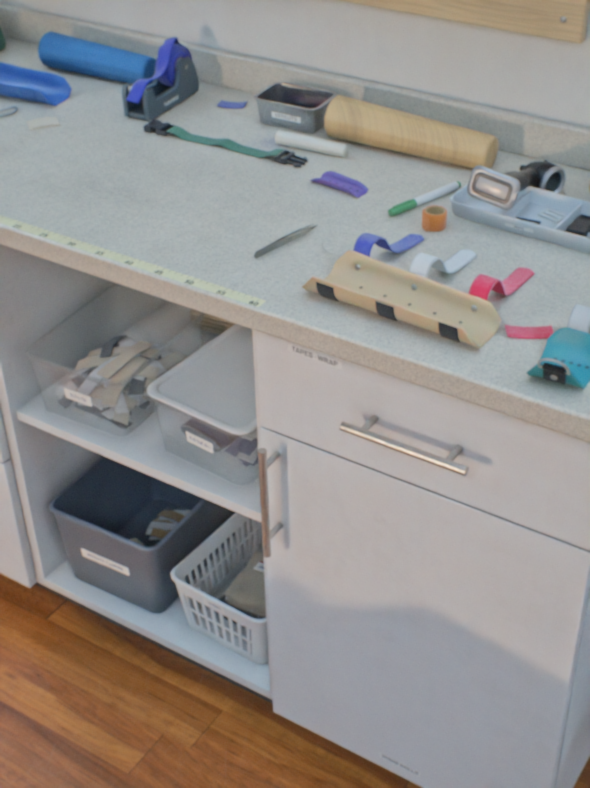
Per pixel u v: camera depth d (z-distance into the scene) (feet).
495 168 5.799
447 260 5.053
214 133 6.210
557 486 4.484
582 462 4.359
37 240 5.334
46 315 6.445
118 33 6.951
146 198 5.613
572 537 4.575
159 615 6.925
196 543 6.990
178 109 6.482
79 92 6.712
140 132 6.240
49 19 7.197
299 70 6.385
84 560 6.980
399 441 4.823
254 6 6.415
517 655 5.096
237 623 6.438
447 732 5.649
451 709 5.541
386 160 5.899
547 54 5.637
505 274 4.970
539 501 4.573
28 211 5.529
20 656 7.201
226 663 6.619
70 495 6.994
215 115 6.404
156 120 6.274
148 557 6.590
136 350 6.522
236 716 6.800
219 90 6.693
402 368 4.519
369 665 5.716
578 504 4.473
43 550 7.090
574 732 5.498
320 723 6.211
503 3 5.553
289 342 4.878
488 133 5.946
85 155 6.021
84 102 6.590
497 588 4.951
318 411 4.995
